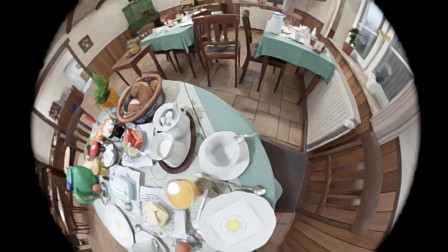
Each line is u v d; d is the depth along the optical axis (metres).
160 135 0.258
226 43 0.862
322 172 0.682
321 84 0.818
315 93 0.933
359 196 0.222
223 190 0.282
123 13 1.170
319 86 0.854
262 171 0.298
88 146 0.312
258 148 0.326
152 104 0.333
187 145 0.335
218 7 1.636
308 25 1.213
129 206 0.230
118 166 0.289
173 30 0.877
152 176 0.300
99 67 1.567
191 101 0.407
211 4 1.630
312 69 0.703
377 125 0.196
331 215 0.358
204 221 0.232
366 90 0.296
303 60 0.680
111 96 0.375
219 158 0.306
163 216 0.217
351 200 0.179
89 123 1.413
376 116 0.200
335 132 0.571
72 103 1.448
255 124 1.172
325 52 0.616
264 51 0.765
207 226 0.227
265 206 0.241
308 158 0.575
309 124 0.969
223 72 1.524
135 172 0.282
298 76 1.474
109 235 0.496
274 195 0.267
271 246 0.632
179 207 0.178
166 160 0.259
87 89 2.386
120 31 1.578
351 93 0.449
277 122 1.169
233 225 0.231
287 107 1.240
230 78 1.464
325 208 0.452
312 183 0.757
